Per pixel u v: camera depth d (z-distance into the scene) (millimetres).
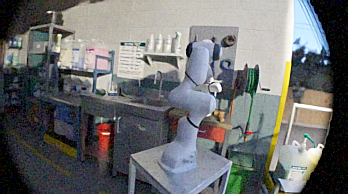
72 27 2496
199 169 736
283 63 1459
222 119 1232
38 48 2300
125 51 2116
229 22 1627
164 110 1348
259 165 1591
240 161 1435
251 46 1564
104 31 2241
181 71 1856
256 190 1489
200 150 942
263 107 1555
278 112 1499
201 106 708
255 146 1601
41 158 1659
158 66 1960
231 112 1637
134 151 1446
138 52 2044
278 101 1497
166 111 1408
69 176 1477
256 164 1602
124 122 1466
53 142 1977
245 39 1581
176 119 1350
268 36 1495
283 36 1439
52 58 2741
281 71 1471
